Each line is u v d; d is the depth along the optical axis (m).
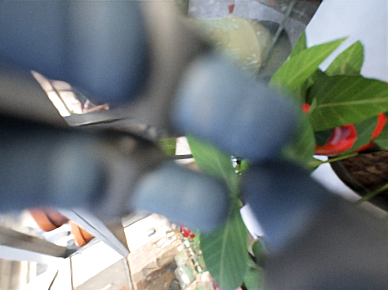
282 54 0.788
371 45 0.335
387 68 0.329
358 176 0.276
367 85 0.123
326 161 0.161
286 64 0.142
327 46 0.121
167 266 11.075
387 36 0.321
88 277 6.709
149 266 6.408
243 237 0.114
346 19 0.351
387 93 0.116
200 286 6.586
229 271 0.125
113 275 8.850
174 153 4.157
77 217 0.212
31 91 0.190
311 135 0.122
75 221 0.216
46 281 0.686
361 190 0.275
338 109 0.139
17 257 0.537
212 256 0.134
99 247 7.248
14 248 0.497
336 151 0.169
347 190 0.431
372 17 0.328
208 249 0.135
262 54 0.716
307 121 0.119
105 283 9.188
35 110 0.173
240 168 0.481
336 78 0.139
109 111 0.344
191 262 4.080
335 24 0.364
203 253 0.138
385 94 0.117
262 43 0.723
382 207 0.257
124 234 0.483
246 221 0.840
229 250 0.123
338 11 0.357
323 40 0.383
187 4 2.018
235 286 0.122
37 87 0.219
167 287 13.198
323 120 0.148
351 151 0.162
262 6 0.910
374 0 0.323
